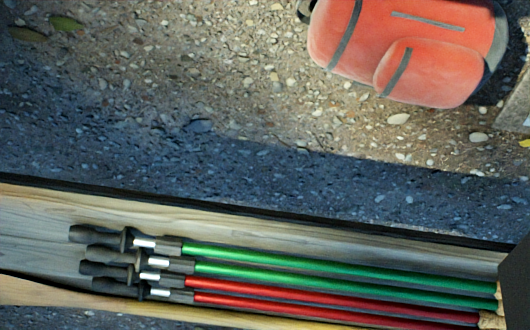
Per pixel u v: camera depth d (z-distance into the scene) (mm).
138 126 2188
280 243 1425
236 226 1395
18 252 1492
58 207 1362
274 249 1443
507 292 142
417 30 1678
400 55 1680
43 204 1357
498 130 2143
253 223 1404
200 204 1819
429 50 1679
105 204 1370
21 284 1696
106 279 1521
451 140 2184
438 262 1455
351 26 1675
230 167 2322
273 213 1842
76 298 1729
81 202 1364
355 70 1769
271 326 1789
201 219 1390
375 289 1489
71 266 1526
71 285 1735
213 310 1779
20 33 1918
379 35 1684
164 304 1765
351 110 2101
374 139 2191
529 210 2434
